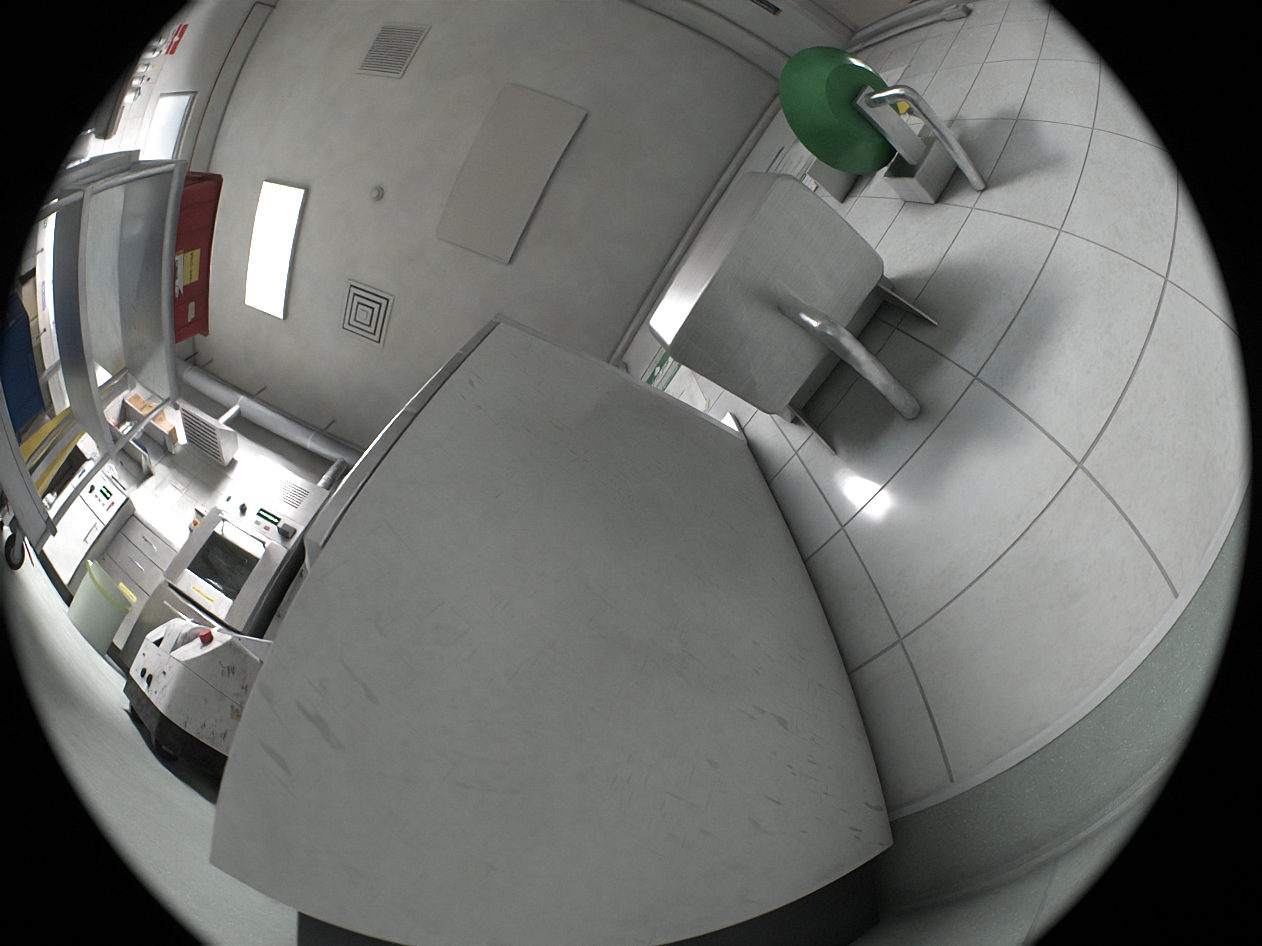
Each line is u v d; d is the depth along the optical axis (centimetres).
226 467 219.2
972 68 25.1
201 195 42.1
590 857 14.4
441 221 212.2
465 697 19.5
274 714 11.9
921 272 47.2
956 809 16.4
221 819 5.1
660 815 18.2
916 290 48.0
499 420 42.5
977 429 33.8
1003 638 22.7
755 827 19.2
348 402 298.5
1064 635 16.0
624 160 198.5
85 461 73.9
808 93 39.6
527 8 118.8
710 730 25.3
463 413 40.0
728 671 31.0
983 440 32.6
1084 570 16.1
